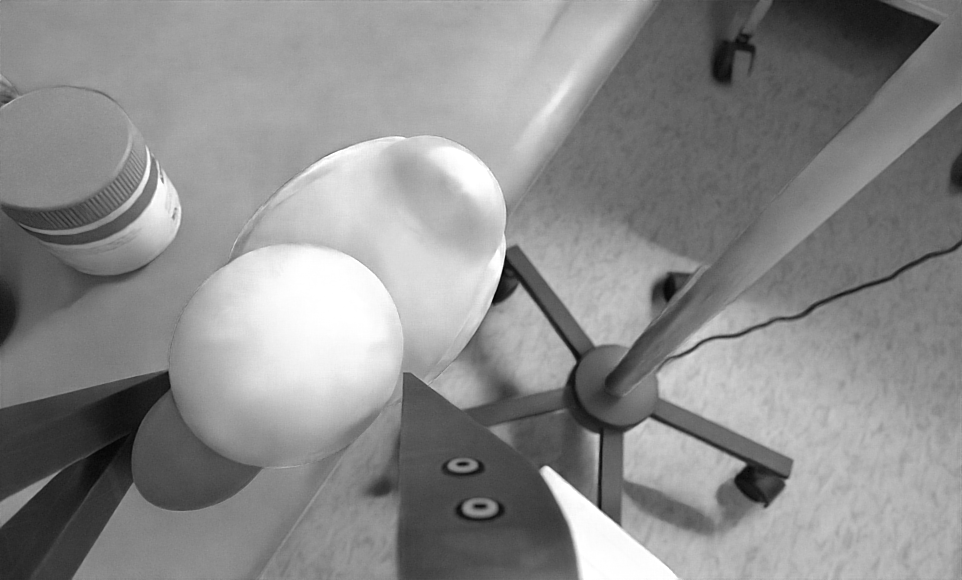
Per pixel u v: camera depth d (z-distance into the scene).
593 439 0.920
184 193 0.337
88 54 0.370
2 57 0.365
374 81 0.375
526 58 0.389
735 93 1.199
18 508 0.271
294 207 0.152
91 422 0.116
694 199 1.098
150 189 0.291
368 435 0.903
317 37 0.386
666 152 1.134
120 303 0.310
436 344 0.157
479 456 0.092
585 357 0.812
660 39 1.243
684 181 1.112
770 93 1.204
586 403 0.787
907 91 0.304
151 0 0.389
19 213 0.259
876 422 0.956
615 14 0.410
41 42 0.371
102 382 0.294
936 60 0.286
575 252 1.042
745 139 1.156
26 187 0.259
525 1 0.408
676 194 1.100
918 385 0.984
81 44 0.373
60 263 0.317
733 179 1.119
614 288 1.020
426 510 0.075
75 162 0.265
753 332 1.003
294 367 0.107
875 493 0.913
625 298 1.014
